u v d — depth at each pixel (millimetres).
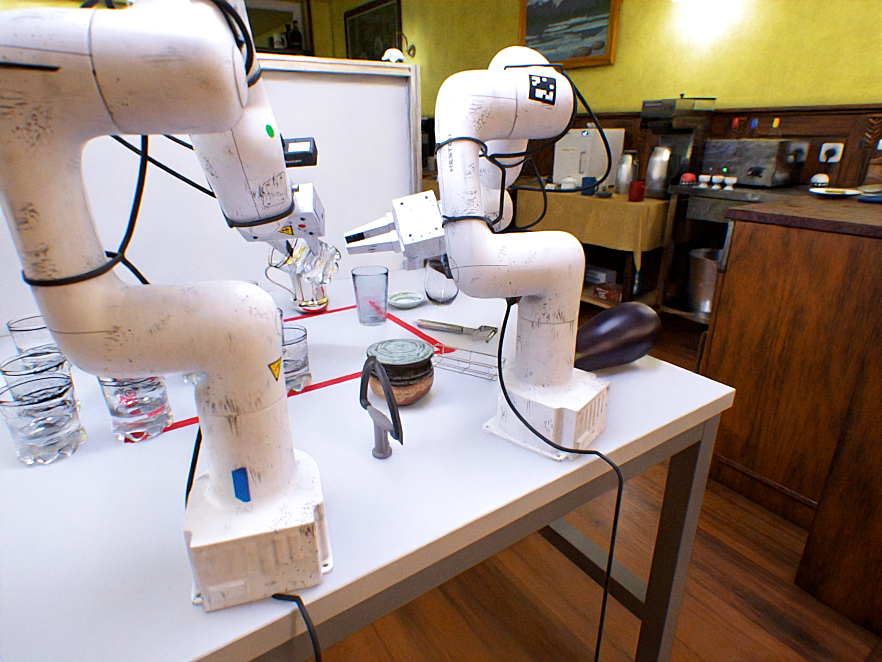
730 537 1529
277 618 466
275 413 478
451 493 622
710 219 2455
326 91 1323
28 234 369
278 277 1396
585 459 683
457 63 4651
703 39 2885
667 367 942
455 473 657
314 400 836
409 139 1479
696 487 916
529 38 3883
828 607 1308
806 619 1276
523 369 703
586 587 1366
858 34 2339
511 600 1330
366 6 5686
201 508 489
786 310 1461
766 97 2689
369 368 673
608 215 2765
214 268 1298
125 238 455
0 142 343
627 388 867
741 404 1625
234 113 381
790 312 1454
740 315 1570
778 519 1598
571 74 3660
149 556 534
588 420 690
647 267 3447
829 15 2409
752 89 2735
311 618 488
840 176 2475
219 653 442
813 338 1420
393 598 559
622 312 906
